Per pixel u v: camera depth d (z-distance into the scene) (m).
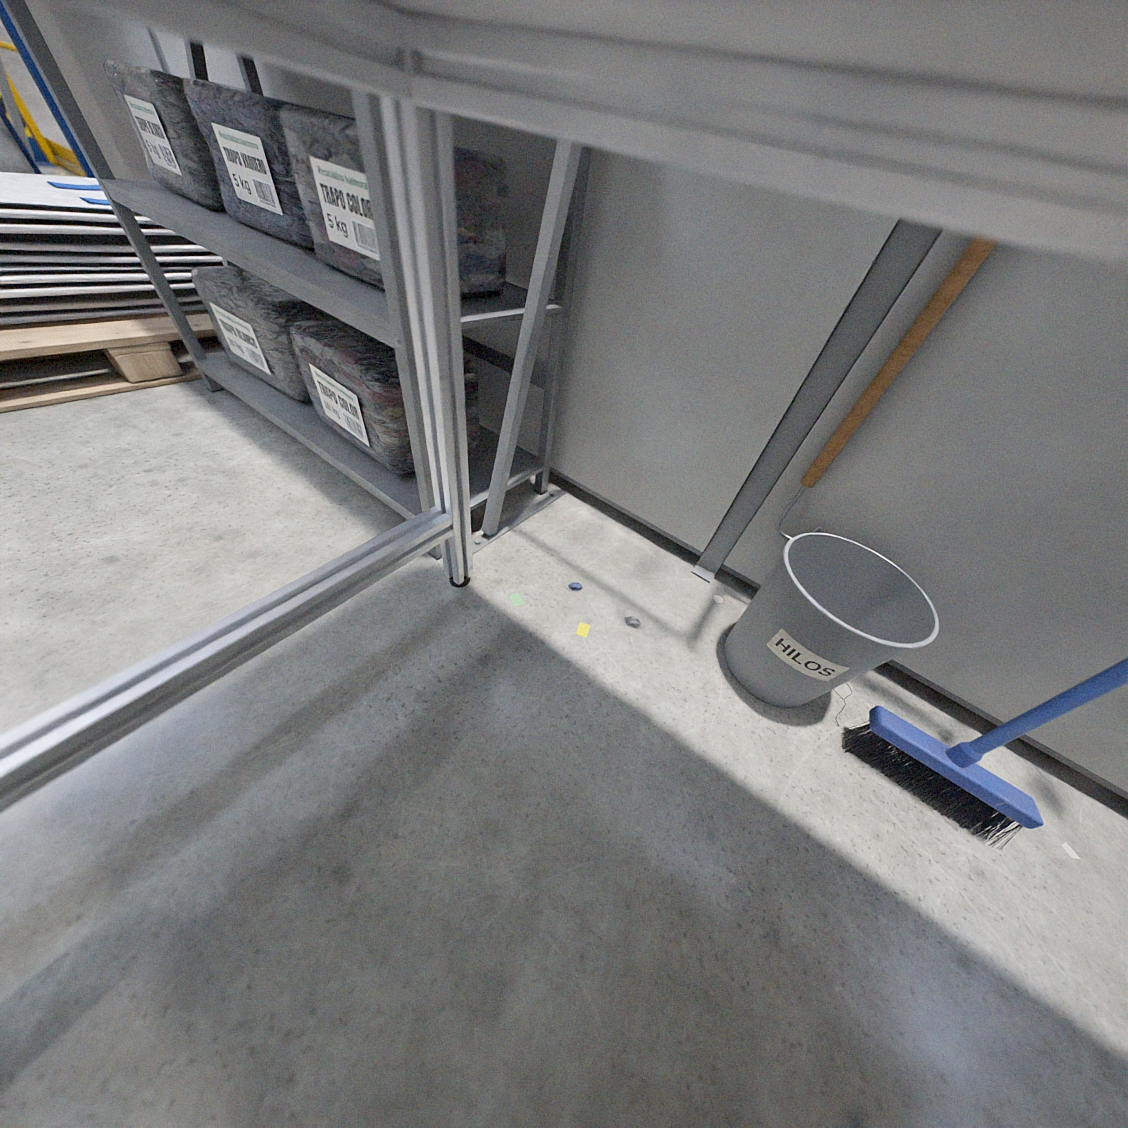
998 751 0.837
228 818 0.541
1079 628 0.662
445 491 0.683
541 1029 0.460
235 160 0.720
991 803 0.653
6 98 1.610
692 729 0.750
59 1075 0.385
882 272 0.581
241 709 0.638
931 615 0.650
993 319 0.537
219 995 0.436
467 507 0.742
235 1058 0.410
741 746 0.744
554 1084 0.434
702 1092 0.448
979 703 0.826
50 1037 0.399
